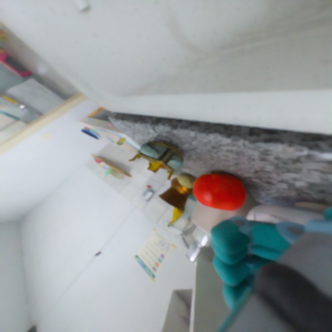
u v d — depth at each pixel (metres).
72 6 0.062
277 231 0.055
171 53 0.090
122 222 0.967
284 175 0.079
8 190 1.183
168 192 0.365
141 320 0.609
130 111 0.098
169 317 0.495
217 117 0.057
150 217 0.913
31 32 0.065
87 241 0.964
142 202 1.014
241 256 0.063
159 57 0.091
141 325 0.598
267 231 0.057
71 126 1.328
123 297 0.685
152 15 0.074
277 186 0.103
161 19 0.077
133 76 0.094
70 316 0.709
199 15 0.080
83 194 1.314
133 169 1.295
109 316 0.655
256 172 0.096
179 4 0.074
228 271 0.062
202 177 0.140
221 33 0.088
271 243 0.054
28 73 2.017
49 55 0.075
